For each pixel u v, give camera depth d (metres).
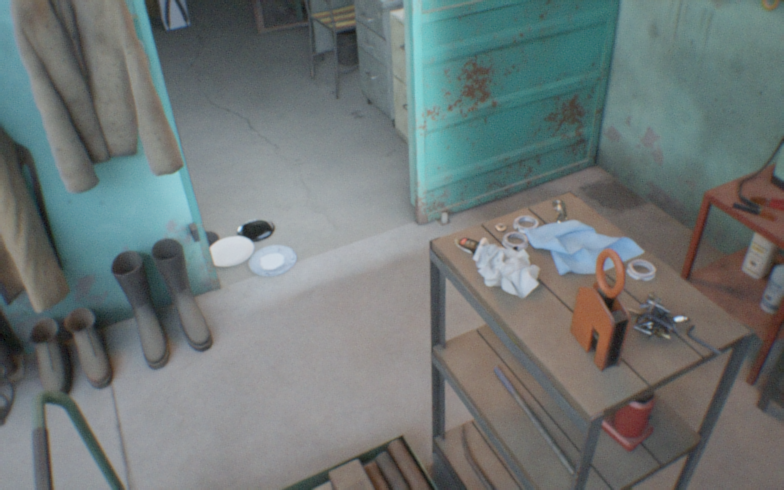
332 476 1.692
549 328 1.266
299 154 3.572
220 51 4.895
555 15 2.706
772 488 1.857
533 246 1.473
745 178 2.133
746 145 2.458
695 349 1.205
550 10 2.679
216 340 2.469
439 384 1.840
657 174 2.952
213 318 2.566
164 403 2.234
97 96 1.958
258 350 2.418
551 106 2.980
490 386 1.608
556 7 2.685
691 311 1.284
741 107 2.425
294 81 4.366
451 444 1.954
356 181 3.322
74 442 2.113
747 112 2.407
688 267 2.275
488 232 1.533
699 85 2.576
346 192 3.245
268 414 2.180
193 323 2.429
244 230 3.024
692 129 2.681
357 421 2.142
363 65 3.825
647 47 2.765
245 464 2.026
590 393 1.135
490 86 2.752
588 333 1.184
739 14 2.305
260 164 3.507
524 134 2.996
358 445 2.066
